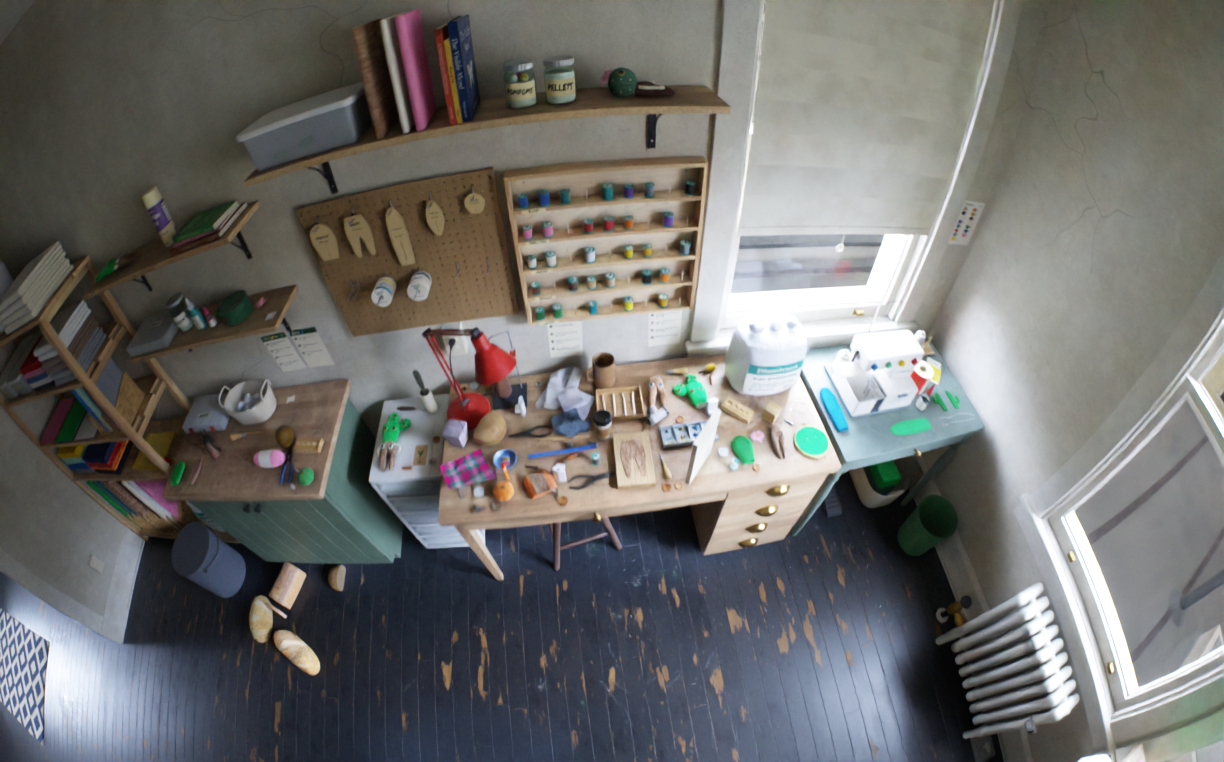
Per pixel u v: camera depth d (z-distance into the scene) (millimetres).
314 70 903
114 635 1396
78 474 1395
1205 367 610
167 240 1001
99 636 1406
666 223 1402
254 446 1487
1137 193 753
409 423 1731
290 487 1358
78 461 1329
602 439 1642
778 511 1776
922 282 1755
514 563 2078
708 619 1887
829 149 1298
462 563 2070
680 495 1491
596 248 1485
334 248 1274
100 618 1332
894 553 2019
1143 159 686
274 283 1354
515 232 1340
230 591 1802
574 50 1019
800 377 1929
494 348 1309
